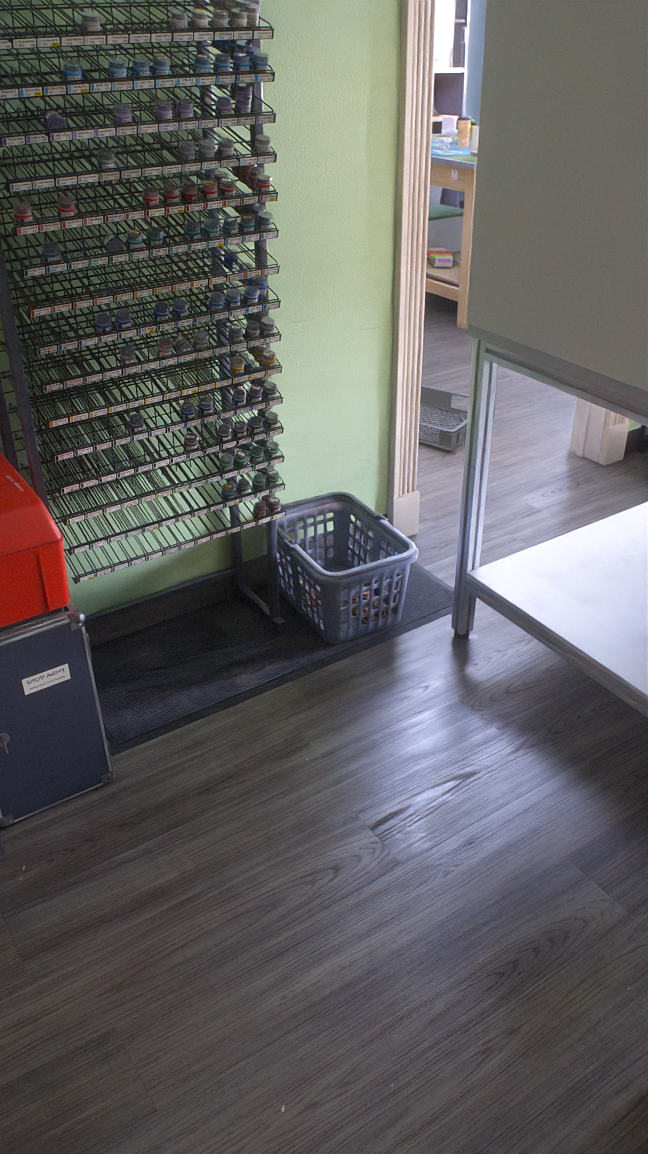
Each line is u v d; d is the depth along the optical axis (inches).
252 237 75.11
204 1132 56.33
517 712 90.94
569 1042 61.20
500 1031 62.04
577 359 73.28
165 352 75.57
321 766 84.78
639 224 64.18
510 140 72.05
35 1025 62.63
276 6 81.21
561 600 91.63
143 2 73.80
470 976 65.80
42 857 75.67
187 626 104.00
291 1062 60.35
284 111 86.34
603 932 68.77
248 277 76.73
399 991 64.86
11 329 70.96
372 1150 55.30
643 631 86.88
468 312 82.83
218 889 72.82
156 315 73.91
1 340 81.00
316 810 80.07
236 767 84.77
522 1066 59.82
